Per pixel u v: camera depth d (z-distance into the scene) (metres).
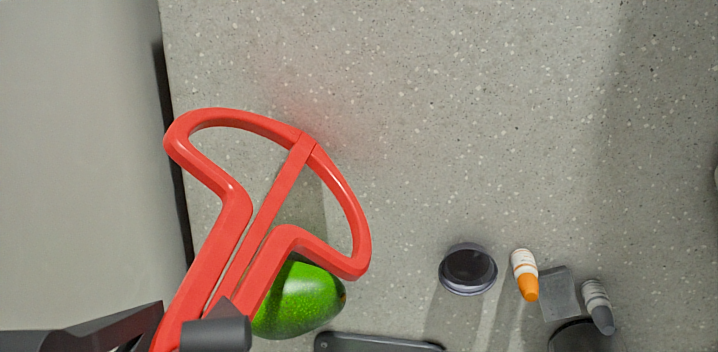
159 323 0.218
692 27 0.330
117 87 0.362
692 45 0.335
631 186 0.389
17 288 0.285
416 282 0.458
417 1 0.343
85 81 0.327
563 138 0.377
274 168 0.418
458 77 0.365
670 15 0.328
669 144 0.369
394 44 0.359
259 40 0.369
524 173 0.394
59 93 0.304
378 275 0.459
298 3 0.353
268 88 0.386
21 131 0.277
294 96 0.386
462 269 0.440
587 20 0.336
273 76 0.381
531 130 0.377
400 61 0.364
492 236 0.425
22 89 0.275
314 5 0.352
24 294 0.291
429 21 0.348
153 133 0.419
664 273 0.423
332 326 0.496
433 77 0.367
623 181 0.388
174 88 0.395
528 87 0.362
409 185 0.411
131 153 0.389
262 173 0.422
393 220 0.429
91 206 0.346
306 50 0.368
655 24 0.332
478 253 0.430
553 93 0.362
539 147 0.383
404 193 0.415
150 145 0.416
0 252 0.271
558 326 0.463
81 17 0.317
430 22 0.349
